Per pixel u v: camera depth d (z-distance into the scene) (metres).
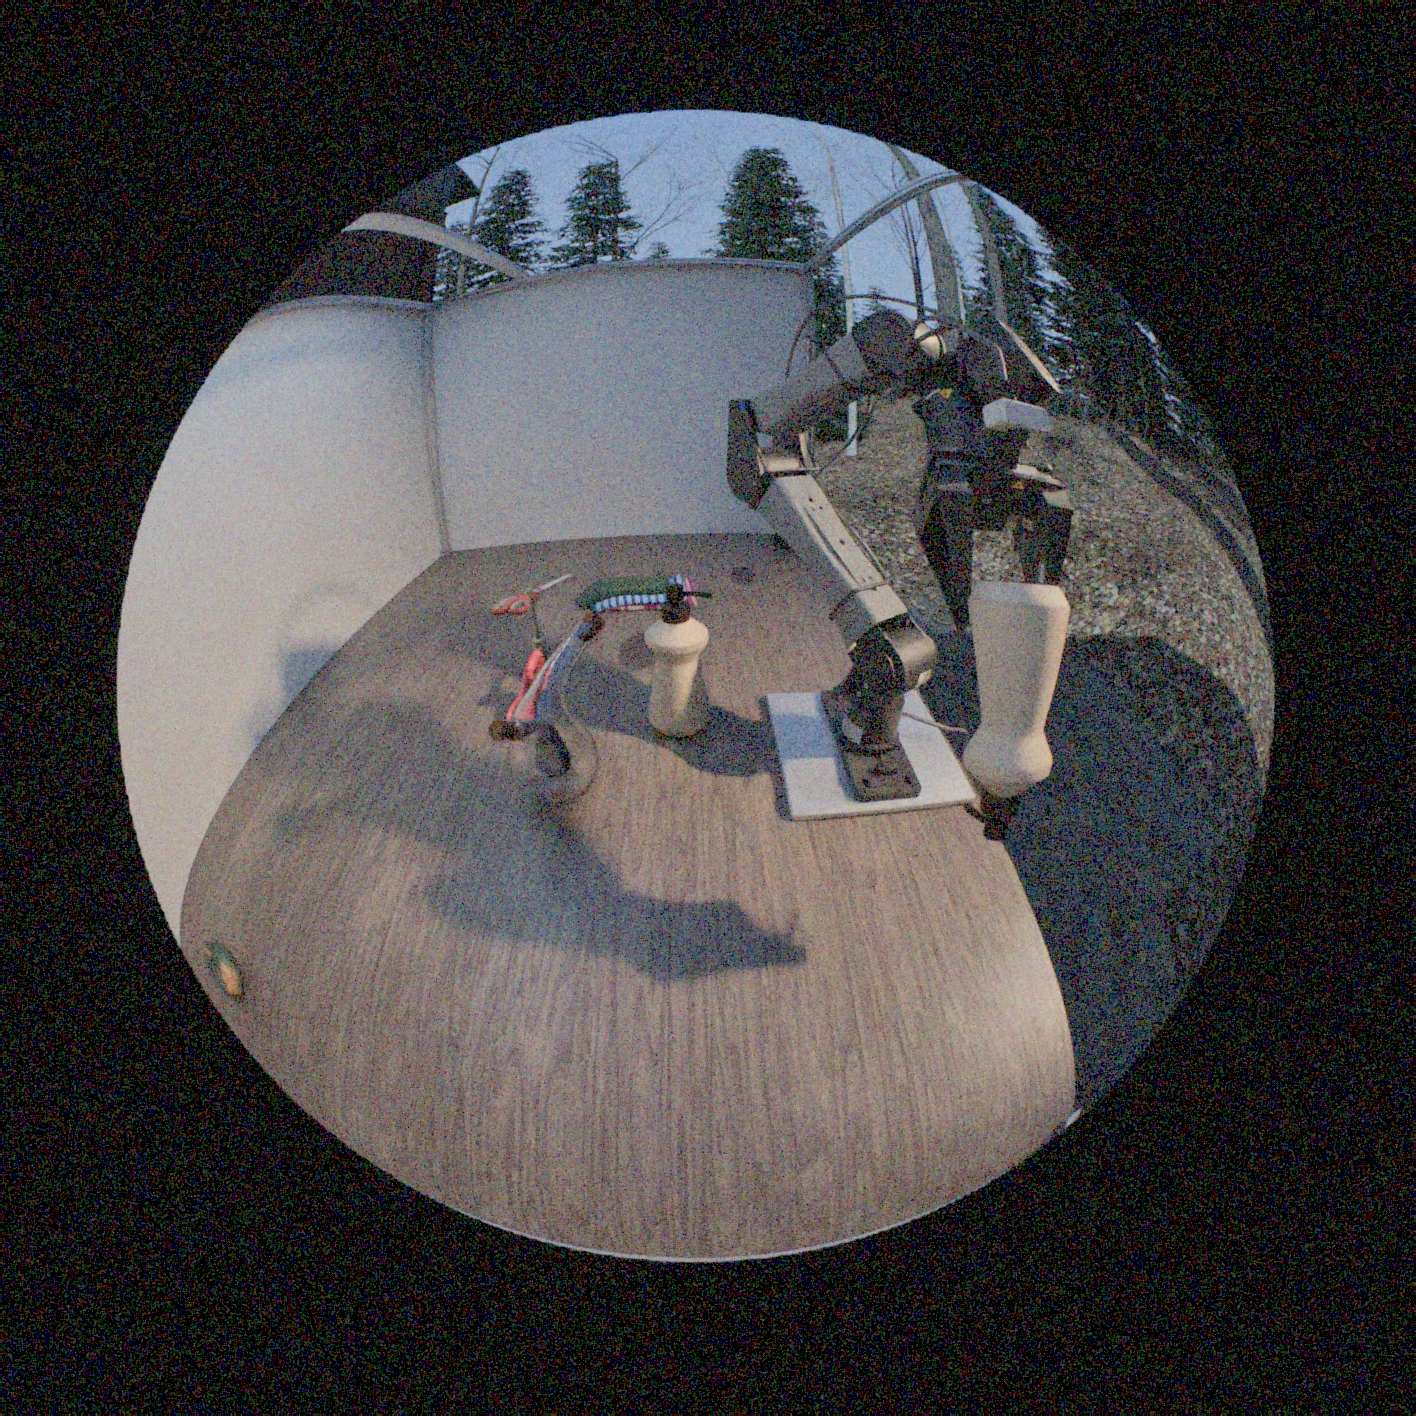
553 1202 0.144
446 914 0.370
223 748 0.452
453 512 1.222
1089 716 2.041
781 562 1.092
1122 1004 0.714
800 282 0.891
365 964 0.305
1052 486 0.253
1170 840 1.221
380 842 0.431
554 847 0.447
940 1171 0.142
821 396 0.410
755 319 0.962
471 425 1.088
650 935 0.370
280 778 0.492
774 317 0.957
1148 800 1.460
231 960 0.211
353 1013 0.257
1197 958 0.537
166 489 0.208
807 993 0.319
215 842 0.363
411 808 0.477
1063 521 0.251
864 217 0.446
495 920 0.372
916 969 0.323
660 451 1.164
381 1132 0.151
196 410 0.194
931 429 0.320
